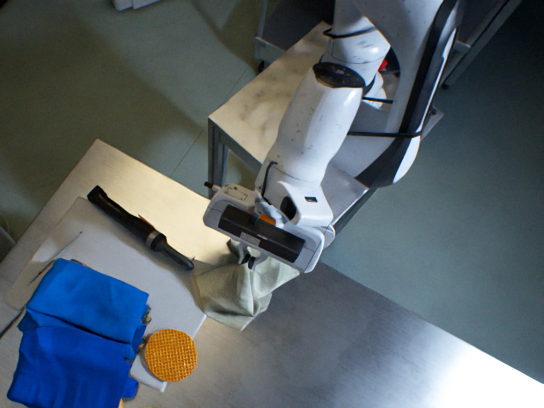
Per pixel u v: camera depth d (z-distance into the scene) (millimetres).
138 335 693
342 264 1709
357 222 1755
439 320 1650
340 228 1525
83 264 728
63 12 2030
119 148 1842
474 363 703
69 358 655
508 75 1938
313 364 703
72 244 756
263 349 710
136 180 789
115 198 779
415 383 695
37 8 2036
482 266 1706
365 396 690
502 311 1659
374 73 725
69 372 669
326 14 1729
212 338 714
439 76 439
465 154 1835
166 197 780
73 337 657
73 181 788
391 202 1778
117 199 779
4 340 713
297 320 722
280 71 926
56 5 2040
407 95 441
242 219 543
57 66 1951
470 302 1669
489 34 1611
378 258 1715
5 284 738
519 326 1644
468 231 1745
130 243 756
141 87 1922
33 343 642
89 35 1996
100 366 653
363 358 706
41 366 664
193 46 1979
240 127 890
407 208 1771
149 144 1847
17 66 1951
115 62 1957
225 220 540
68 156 1833
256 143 880
